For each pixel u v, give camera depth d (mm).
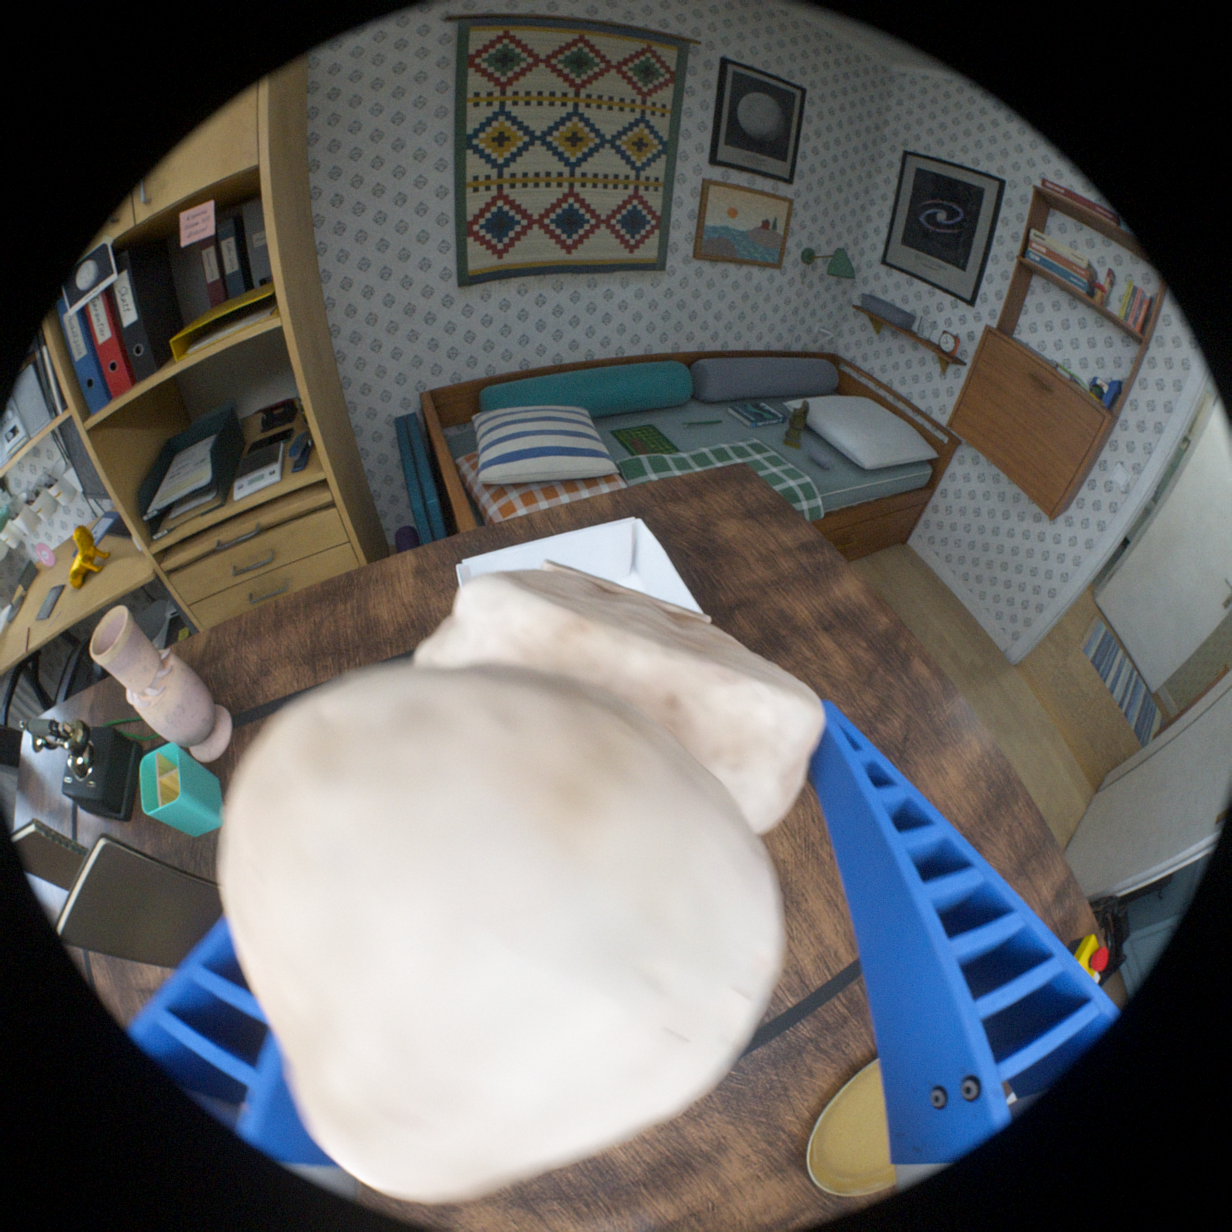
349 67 439
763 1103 294
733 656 90
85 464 699
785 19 545
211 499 868
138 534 722
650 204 1224
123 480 651
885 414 1759
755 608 739
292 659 622
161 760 390
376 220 932
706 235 1387
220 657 607
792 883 476
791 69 779
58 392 479
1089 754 1365
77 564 710
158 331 521
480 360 1494
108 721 484
